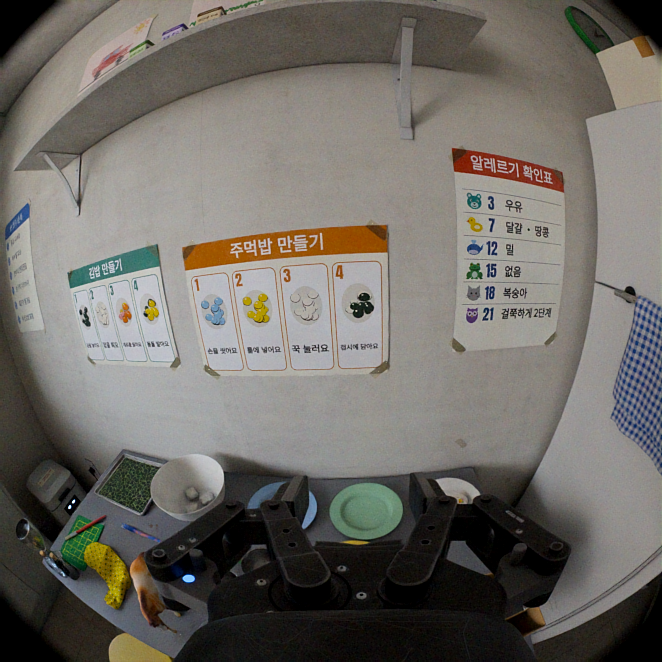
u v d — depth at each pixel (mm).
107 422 724
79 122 275
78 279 543
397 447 660
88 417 734
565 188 415
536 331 535
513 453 670
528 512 641
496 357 564
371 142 431
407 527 522
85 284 547
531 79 323
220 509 94
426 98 387
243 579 53
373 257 505
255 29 227
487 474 701
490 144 408
